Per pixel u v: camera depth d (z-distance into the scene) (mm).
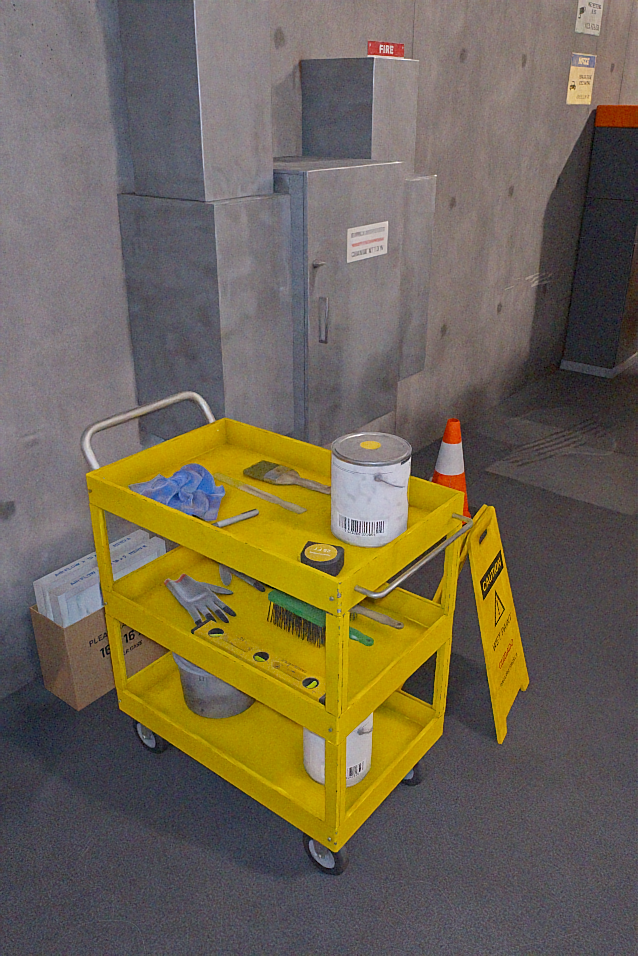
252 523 1745
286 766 1928
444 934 1718
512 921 1745
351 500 1617
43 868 1864
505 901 1789
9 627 2338
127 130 2193
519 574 3025
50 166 2041
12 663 2383
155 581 2080
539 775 2125
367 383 2696
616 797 2057
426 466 3913
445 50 3296
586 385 5026
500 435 4275
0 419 2127
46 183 2045
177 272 2179
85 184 2136
